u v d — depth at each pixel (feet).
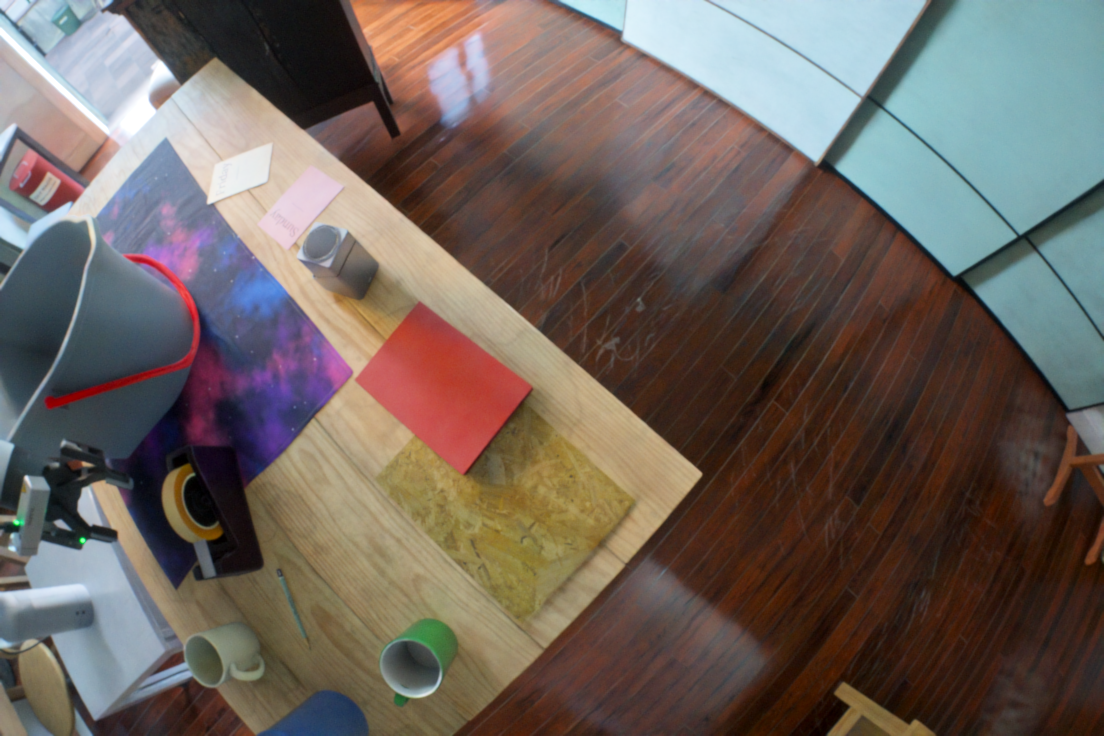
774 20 3.934
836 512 4.196
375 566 1.883
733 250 4.915
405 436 2.025
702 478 4.330
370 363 2.048
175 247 2.314
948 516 4.109
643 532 1.908
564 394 2.060
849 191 5.129
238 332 2.160
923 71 3.198
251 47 3.346
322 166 2.413
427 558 1.892
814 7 3.470
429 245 2.255
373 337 2.142
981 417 4.371
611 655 3.929
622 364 4.620
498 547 1.893
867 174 4.745
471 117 5.446
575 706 3.800
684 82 5.570
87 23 7.664
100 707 1.664
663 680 3.847
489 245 4.968
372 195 2.344
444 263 2.228
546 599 1.844
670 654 3.913
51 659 2.246
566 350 4.664
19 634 1.245
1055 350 3.976
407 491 1.955
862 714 3.138
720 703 3.757
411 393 2.005
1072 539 3.873
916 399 4.456
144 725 3.529
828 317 4.712
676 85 5.552
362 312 2.175
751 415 4.468
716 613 4.000
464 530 1.912
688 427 4.454
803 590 4.015
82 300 1.307
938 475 4.232
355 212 2.320
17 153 4.401
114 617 1.841
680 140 5.302
